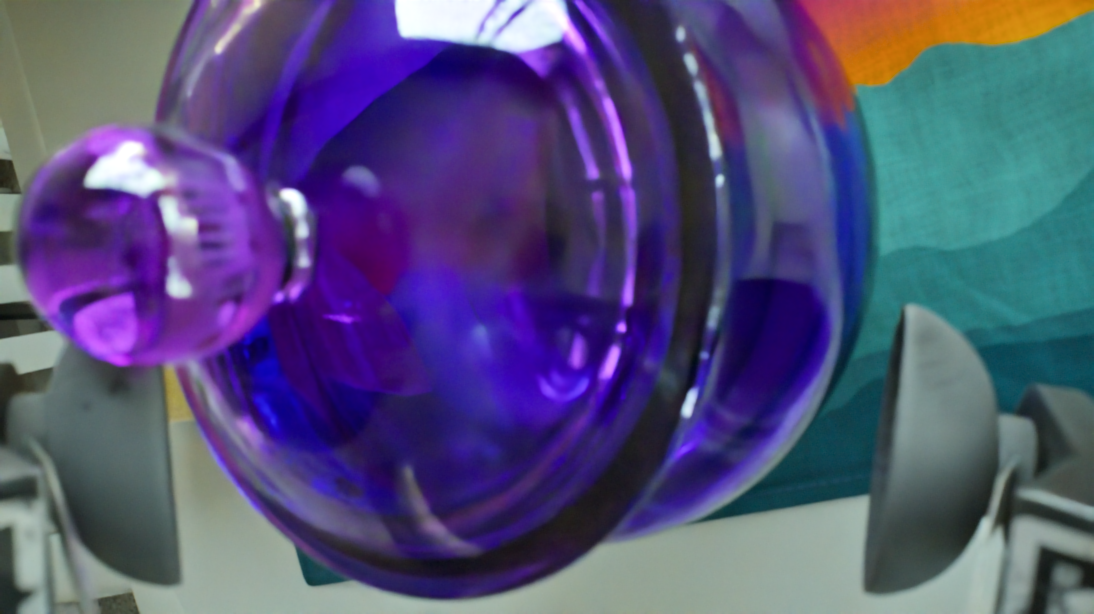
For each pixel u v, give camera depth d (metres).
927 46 0.170
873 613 0.190
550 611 0.240
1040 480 0.074
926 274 0.175
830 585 0.194
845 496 0.189
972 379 0.094
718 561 0.209
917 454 0.089
